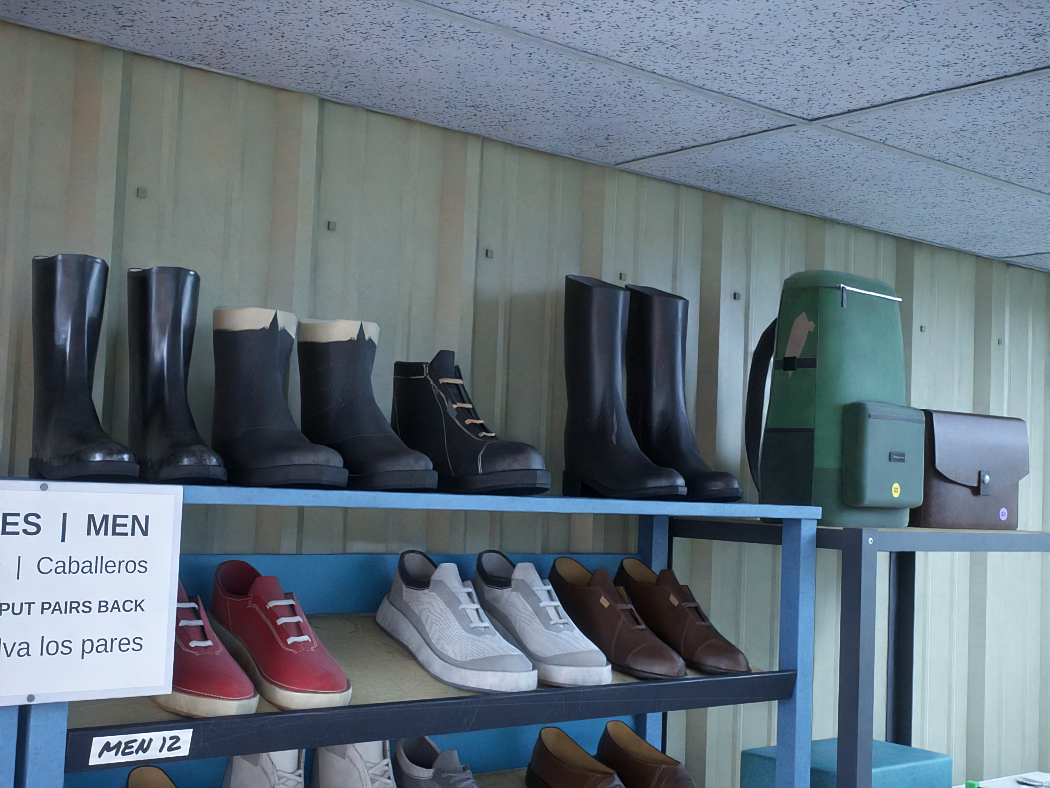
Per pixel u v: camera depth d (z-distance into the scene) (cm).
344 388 185.6
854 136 216.8
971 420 257.1
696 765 256.5
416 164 220.9
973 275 320.5
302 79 198.9
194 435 165.8
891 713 287.0
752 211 271.6
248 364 177.0
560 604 201.6
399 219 218.8
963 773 313.4
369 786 181.3
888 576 297.4
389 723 165.5
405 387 197.8
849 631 212.2
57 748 139.8
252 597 174.1
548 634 194.0
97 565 141.6
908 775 230.0
